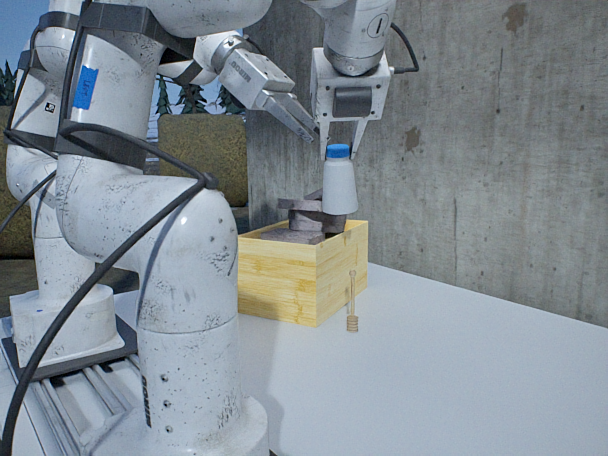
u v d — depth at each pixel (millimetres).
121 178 395
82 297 281
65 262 705
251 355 769
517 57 966
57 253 699
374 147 1306
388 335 836
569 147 909
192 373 365
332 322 896
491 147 1035
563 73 901
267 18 1617
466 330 852
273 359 755
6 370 739
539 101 943
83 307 707
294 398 644
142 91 449
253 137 1781
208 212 351
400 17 1182
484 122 1041
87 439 397
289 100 862
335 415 604
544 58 925
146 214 351
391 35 1211
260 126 1735
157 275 349
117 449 384
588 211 897
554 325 868
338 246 931
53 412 583
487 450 534
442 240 1168
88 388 677
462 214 1114
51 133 790
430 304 981
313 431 573
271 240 951
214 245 355
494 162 1034
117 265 394
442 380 684
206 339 365
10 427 264
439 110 1127
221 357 376
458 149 1100
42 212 685
